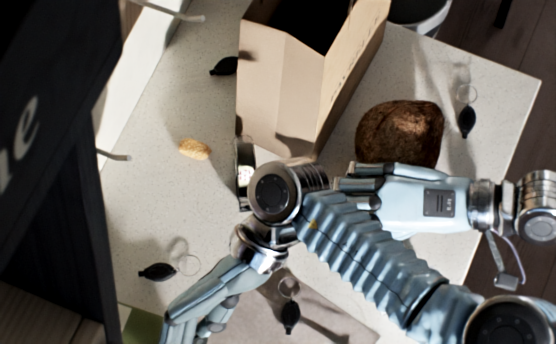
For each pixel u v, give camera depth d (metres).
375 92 1.989
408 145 1.841
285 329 1.824
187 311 1.601
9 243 0.582
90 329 0.893
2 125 0.522
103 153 1.519
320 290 1.860
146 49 1.915
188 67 1.993
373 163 1.852
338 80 1.827
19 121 0.538
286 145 1.908
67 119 0.593
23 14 0.504
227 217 1.898
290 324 1.818
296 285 1.858
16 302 0.898
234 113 1.966
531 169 2.920
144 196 1.906
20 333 0.890
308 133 1.852
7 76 0.508
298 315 1.826
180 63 1.996
